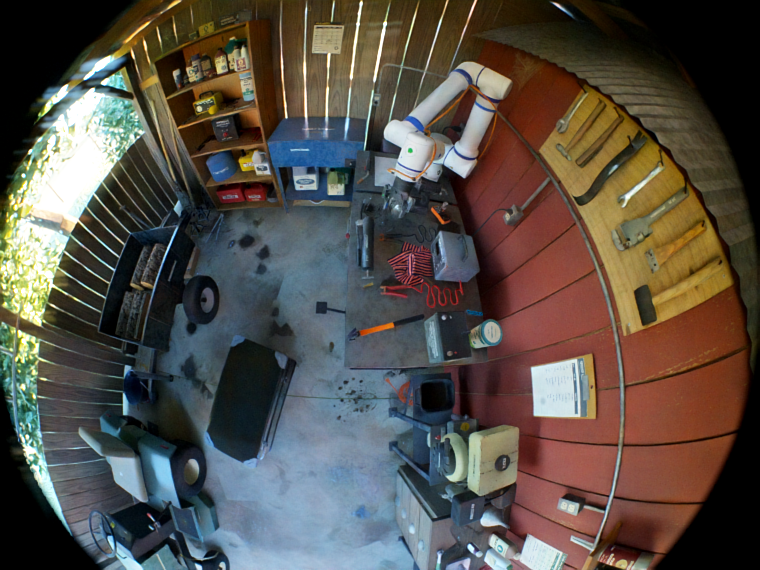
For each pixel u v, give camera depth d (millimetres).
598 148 360
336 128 1379
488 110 718
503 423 915
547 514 419
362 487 1285
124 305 923
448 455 667
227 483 1083
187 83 689
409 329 966
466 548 532
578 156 471
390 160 1395
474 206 1328
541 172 705
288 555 885
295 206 2095
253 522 978
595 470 327
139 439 674
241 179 1659
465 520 479
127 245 985
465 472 645
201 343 1469
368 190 1244
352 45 858
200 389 1334
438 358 828
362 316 955
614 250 406
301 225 2018
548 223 719
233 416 1055
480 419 1125
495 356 1086
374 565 951
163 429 1094
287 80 1074
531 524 462
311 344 1642
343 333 1713
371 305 980
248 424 1058
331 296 1807
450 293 1058
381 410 1541
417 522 777
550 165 628
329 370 1594
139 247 1142
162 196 1579
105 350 838
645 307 273
